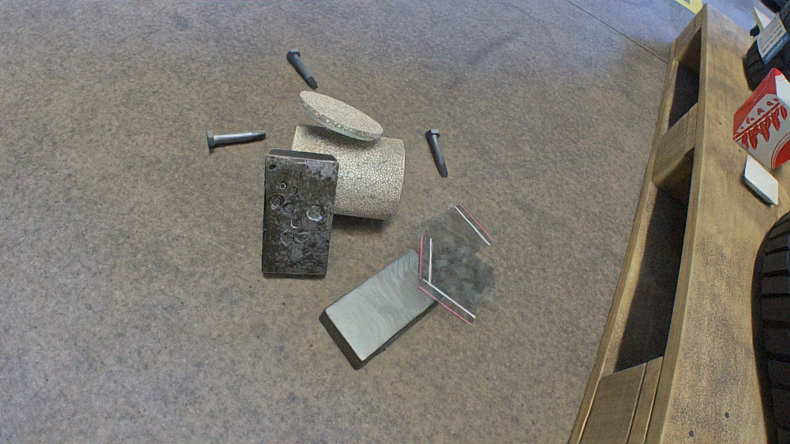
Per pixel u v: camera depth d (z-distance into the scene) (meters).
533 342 0.494
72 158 0.479
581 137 0.722
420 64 0.723
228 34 0.655
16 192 0.440
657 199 0.653
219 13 0.678
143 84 0.563
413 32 0.770
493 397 0.448
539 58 0.826
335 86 0.645
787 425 0.314
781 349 0.345
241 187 0.514
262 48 0.654
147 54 0.595
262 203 0.509
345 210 0.475
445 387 0.443
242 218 0.492
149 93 0.557
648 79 0.902
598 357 0.495
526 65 0.800
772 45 0.663
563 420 0.451
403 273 0.467
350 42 0.711
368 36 0.732
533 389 0.463
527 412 0.447
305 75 0.627
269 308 0.444
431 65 0.729
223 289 0.443
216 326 0.422
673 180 0.644
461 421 0.427
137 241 0.447
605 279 0.569
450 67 0.738
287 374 0.414
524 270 0.545
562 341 0.503
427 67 0.723
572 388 0.473
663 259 0.586
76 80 0.541
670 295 0.553
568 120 0.739
